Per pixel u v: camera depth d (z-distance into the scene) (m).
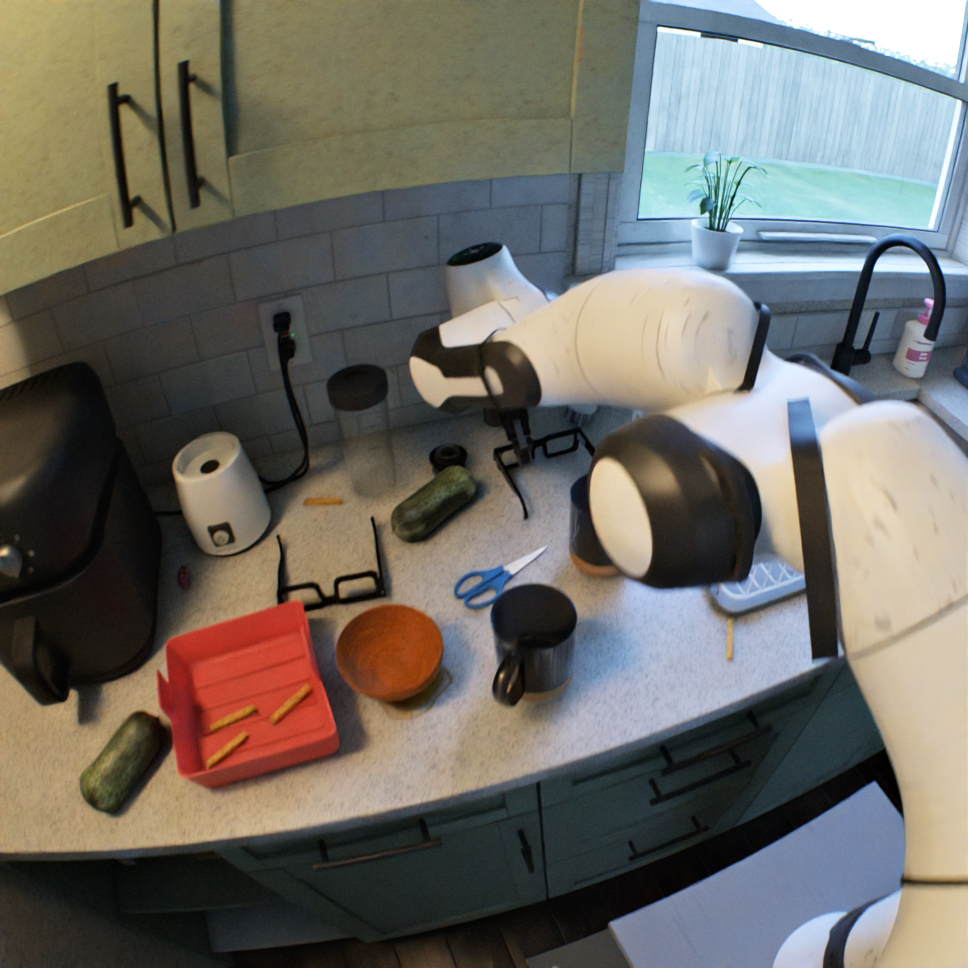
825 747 1.149
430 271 0.860
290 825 0.495
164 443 0.816
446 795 0.554
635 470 0.327
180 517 0.794
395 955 1.041
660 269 0.418
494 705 0.642
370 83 0.417
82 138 0.312
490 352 0.507
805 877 0.533
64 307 0.603
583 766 0.622
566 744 0.615
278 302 0.777
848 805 0.598
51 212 0.333
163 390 0.766
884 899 0.387
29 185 0.304
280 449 0.928
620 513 0.335
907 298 1.323
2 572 0.393
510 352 0.492
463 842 0.720
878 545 0.261
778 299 1.159
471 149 0.490
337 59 0.390
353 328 0.863
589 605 0.762
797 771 1.185
